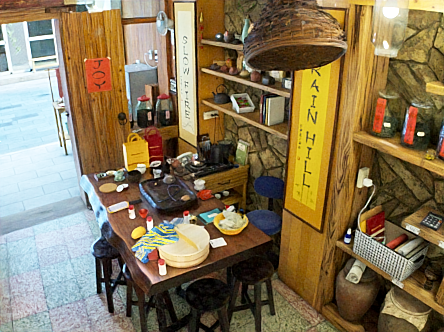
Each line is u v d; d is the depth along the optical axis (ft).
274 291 10.270
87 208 14.075
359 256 7.894
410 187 7.513
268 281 8.841
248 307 9.080
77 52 11.668
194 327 7.741
